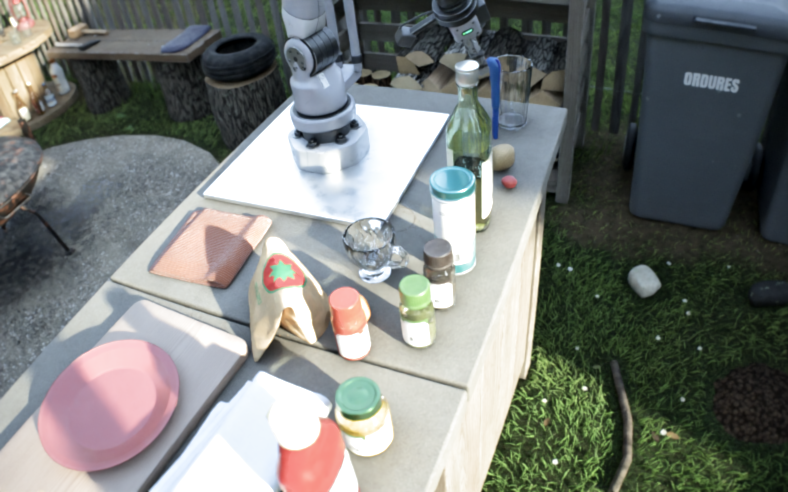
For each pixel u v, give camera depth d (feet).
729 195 6.241
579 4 5.724
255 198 3.337
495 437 4.507
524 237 2.935
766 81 5.158
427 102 4.059
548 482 4.687
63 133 10.668
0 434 2.282
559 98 6.803
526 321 4.841
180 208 3.420
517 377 5.078
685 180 6.358
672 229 6.865
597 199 7.372
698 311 5.869
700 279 6.203
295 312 2.345
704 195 6.386
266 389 2.114
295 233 3.128
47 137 10.647
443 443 2.119
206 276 2.885
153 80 11.801
